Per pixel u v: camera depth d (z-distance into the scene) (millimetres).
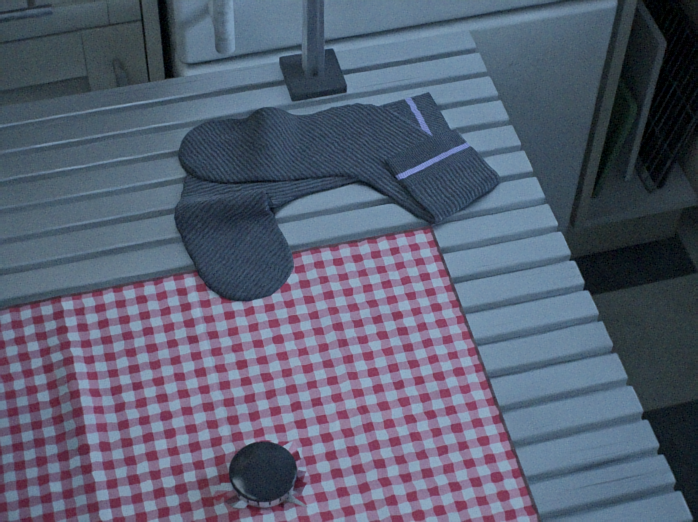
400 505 1236
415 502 1239
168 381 1308
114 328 1343
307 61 1521
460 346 1342
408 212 1443
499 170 1482
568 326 1377
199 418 1285
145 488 1240
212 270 1383
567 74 1873
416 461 1265
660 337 2310
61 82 1721
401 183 1458
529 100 1892
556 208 2089
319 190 1454
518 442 1288
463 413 1297
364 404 1298
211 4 1609
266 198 1400
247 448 1242
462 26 1759
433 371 1324
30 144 1484
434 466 1262
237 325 1349
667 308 2346
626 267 2397
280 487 1219
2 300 1362
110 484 1240
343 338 1343
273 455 1237
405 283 1386
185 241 1406
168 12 1697
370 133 1497
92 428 1268
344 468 1258
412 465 1262
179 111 1520
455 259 1408
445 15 1732
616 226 2367
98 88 1734
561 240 1427
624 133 2147
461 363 1330
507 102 1883
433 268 1399
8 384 1301
